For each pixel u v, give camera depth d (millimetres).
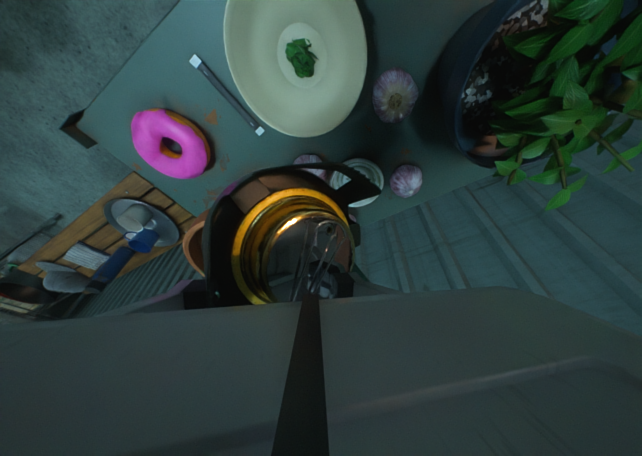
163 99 303
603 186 352
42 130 1115
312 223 108
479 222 422
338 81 271
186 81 288
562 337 54
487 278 362
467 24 232
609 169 183
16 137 1138
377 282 463
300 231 105
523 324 59
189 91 296
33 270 1218
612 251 304
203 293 90
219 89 290
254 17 224
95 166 1259
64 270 1194
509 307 68
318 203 127
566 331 57
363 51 225
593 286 292
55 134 1130
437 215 492
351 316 59
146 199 889
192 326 51
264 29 238
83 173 1290
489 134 261
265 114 270
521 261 341
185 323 52
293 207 110
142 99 302
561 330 57
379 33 258
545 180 185
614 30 143
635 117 159
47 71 944
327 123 280
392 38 262
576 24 141
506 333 55
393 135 343
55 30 853
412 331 54
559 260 328
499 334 54
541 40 151
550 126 136
